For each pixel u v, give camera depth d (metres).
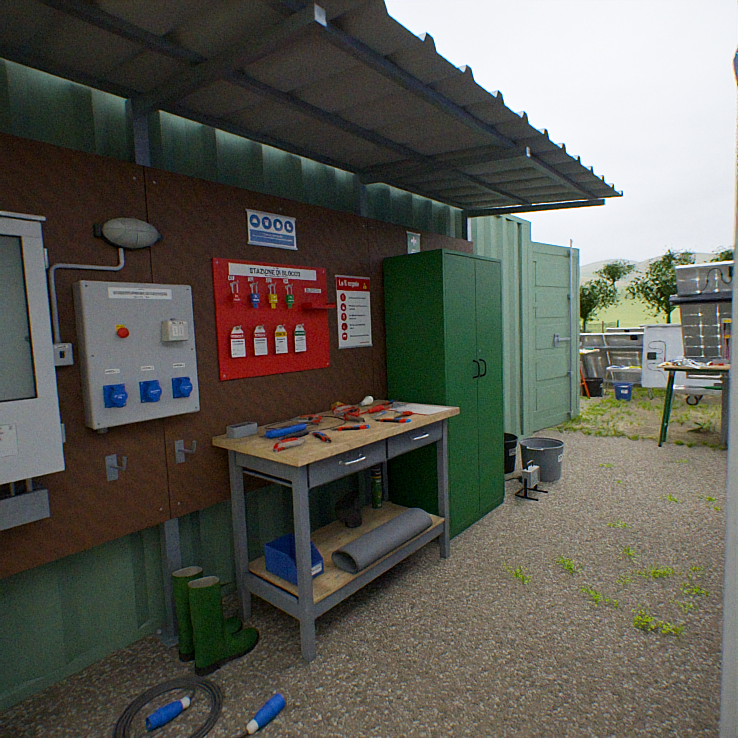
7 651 1.741
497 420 3.354
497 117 1.997
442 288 2.754
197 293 2.090
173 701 1.662
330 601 1.984
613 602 2.210
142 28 1.427
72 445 1.729
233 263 2.212
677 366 4.538
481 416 3.164
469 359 3.016
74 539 1.743
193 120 2.118
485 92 1.758
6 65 1.664
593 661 1.836
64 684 1.823
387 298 3.030
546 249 5.602
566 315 5.970
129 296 1.778
